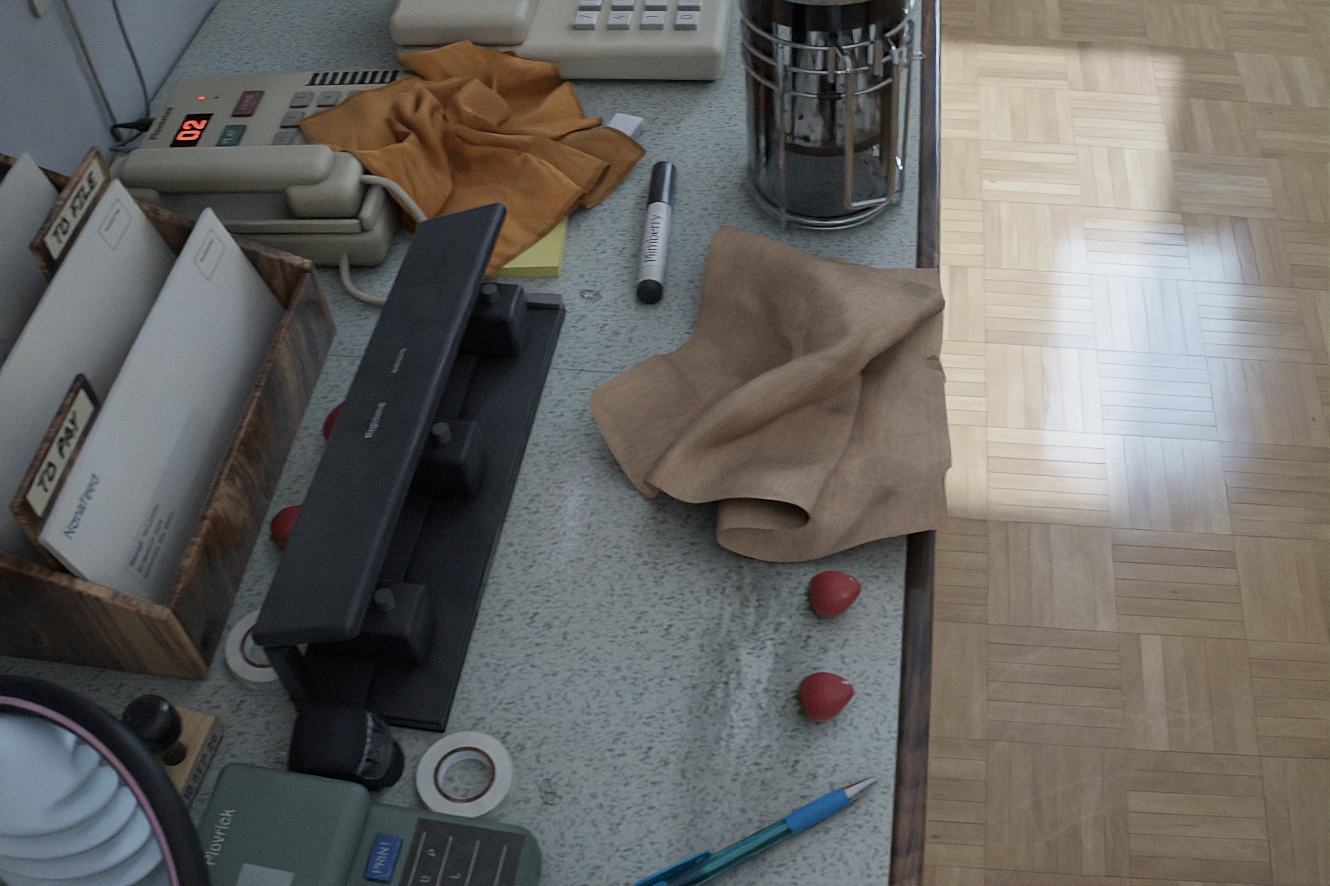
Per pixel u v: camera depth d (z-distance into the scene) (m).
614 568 0.728
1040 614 1.565
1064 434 1.741
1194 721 1.458
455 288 0.748
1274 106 2.179
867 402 0.782
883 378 0.787
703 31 1.000
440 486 0.736
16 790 0.506
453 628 0.695
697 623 0.702
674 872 0.609
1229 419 1.741
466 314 0.736
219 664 0.699
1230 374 1.792
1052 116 2.183
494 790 0.636
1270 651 1.509
